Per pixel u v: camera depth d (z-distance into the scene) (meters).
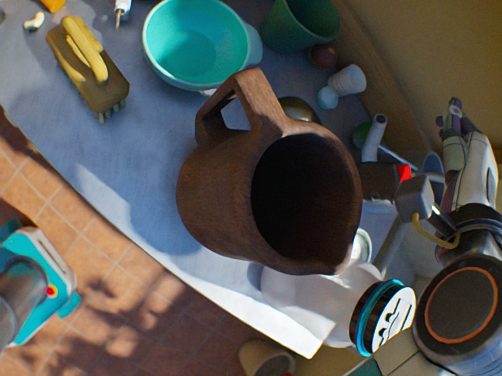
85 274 0.913
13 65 0.183
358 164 0.268
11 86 0.186
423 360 0.106
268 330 0.365
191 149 0.303
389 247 0.544
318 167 0.218
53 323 0.821
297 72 0.378
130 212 0.269
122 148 0.262
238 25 0.274
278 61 0.360
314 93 0.395
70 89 0.226
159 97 0.279
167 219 0.291
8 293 0.416
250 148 0.151
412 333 0.127
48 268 0.669
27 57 0.191
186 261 0.303
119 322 0.980
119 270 0.990
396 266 0.824
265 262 0.153
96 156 0.248
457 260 0.127
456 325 0.097
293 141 0.203
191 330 1.153
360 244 0.445
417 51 0.353
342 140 0.428
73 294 0.809
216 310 1.218
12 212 0.746
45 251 0.695
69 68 0.183
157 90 0.278
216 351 1.219
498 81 0.278
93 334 0.914
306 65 0.387
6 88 0.183
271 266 0.155
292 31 0.287
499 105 0.306
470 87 0.328
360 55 0.371
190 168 0.219
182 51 0.274
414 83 0.408
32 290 0.541
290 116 0.292
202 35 0.285
